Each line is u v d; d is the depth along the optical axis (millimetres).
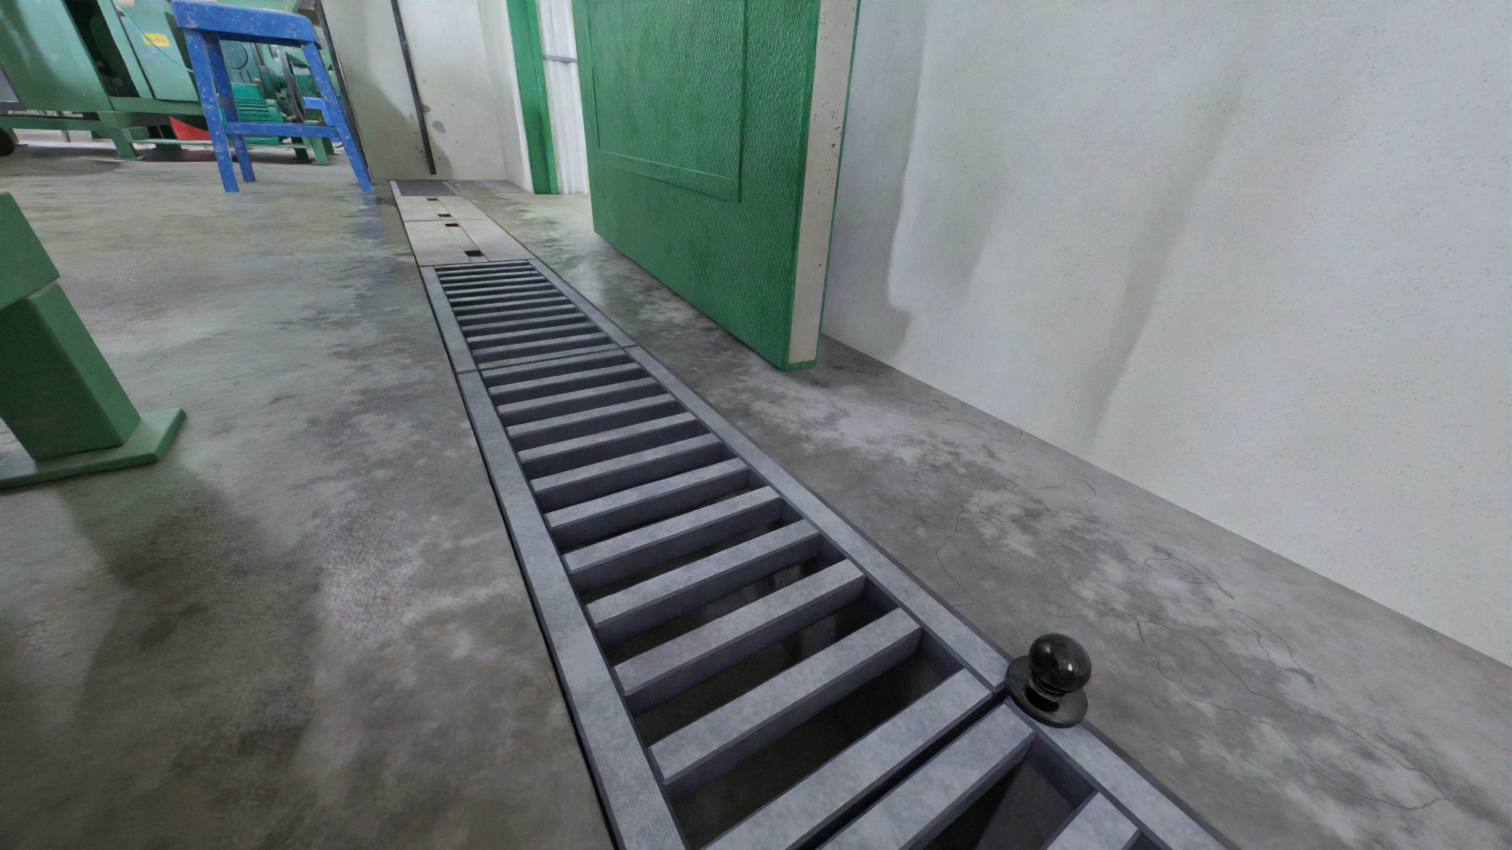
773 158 474
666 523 343
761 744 237
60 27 2061
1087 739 231
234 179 1509
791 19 414
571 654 254
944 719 236
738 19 476
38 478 342
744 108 502
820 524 350
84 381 347
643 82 726
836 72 418
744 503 366
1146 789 214
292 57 5259
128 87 2523
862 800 210
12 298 304
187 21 1358
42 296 329
